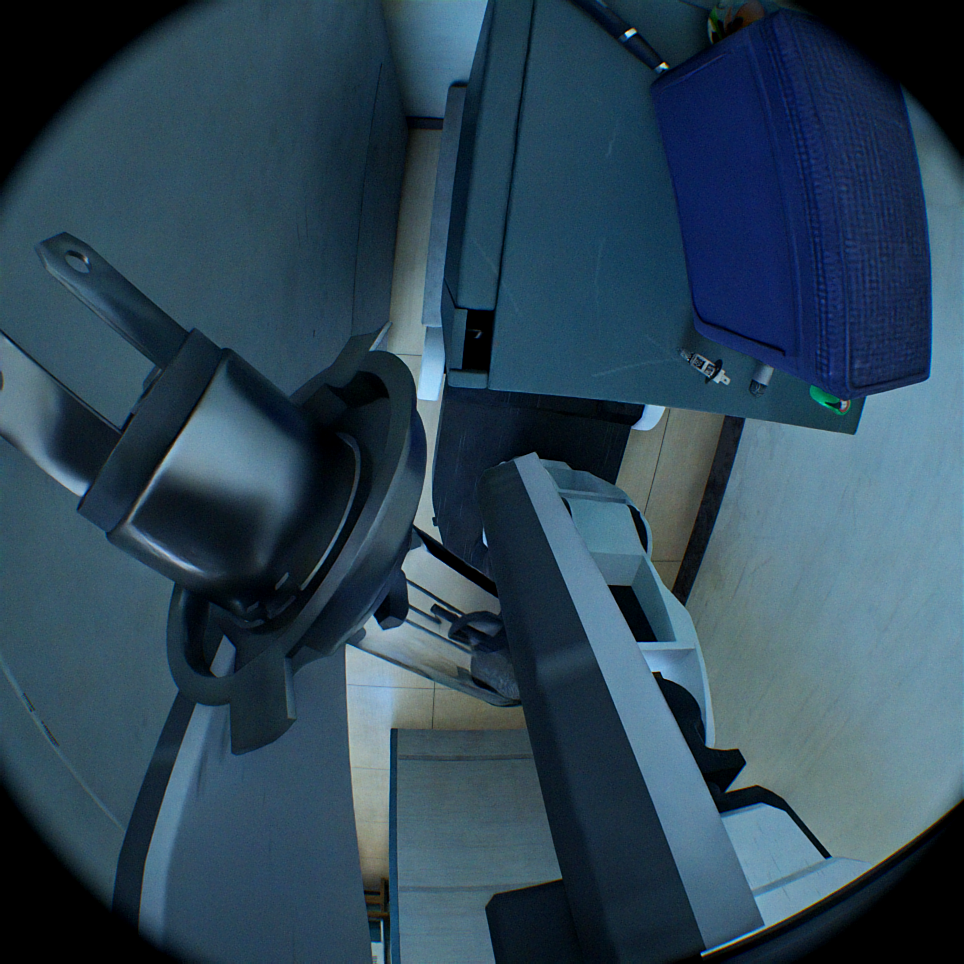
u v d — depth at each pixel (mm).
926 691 611
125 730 119
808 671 969
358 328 671
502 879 1306
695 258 323
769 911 228
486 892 1255
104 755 103
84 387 105
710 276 310
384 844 2409
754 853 293
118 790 105
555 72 277
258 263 237
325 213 369
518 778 1715
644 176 319
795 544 1086
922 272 185
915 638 671
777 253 229
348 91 341
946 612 605
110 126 81
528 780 1711
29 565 83
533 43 264
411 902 1189
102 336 110
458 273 346
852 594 869
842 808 730
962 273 545
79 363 101
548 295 356
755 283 260
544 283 351
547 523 51
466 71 623
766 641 1152
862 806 675
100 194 89
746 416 415
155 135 105
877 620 783
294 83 211
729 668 1301
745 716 1179
